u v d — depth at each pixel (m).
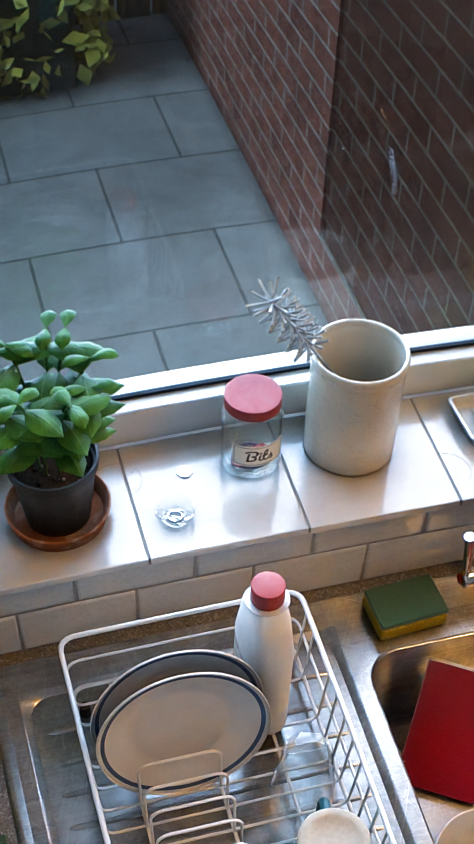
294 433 1.571
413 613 1.579
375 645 1.590
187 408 1.526
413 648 1.599
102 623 1.568
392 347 1.457
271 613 1.320
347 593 1.634
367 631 1.601
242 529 1.486
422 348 1.577
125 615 1.567
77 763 1.496
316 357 1.415
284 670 1.381
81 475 1.335
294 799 1.456
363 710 1.541
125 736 1.367
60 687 1.545
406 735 1.726
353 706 1.550
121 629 1.593
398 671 1.633
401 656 1.607
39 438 1.272
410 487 1.531
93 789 1.336
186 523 1.488
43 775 1.486
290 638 1.352
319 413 1.467
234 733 1.414
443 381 1.605
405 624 1.577
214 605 1.464
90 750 1.506
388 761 1.505
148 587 1.534
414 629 1.594
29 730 1.513
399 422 1.589
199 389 1.529
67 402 1.258
